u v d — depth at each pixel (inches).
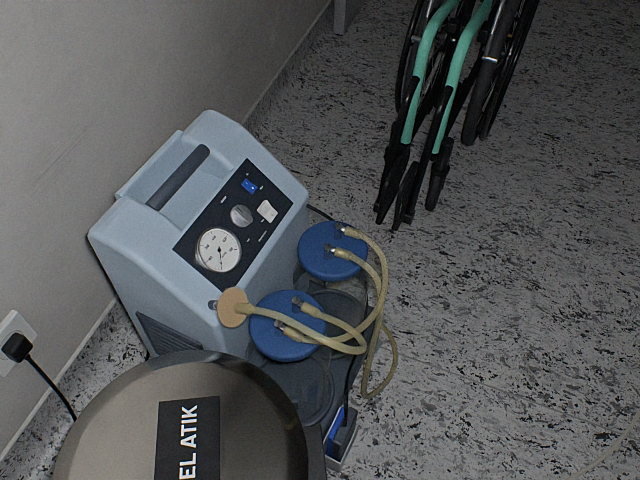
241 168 32.69
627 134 64.23
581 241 54.60
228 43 50.69
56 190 34.98
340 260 33.65
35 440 40.87
